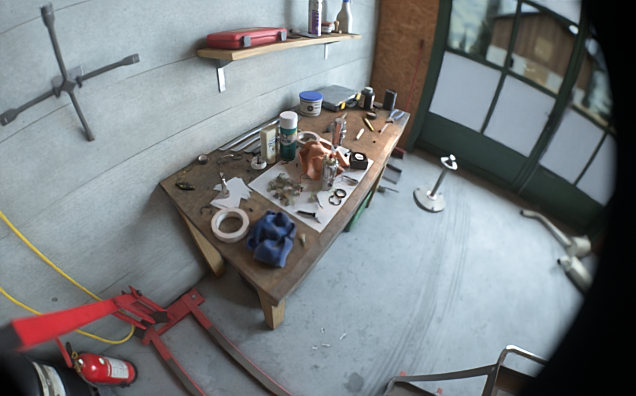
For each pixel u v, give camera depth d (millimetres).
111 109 523
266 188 724
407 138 2201
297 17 958
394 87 2055
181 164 808
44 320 149
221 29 696
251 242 555
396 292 1065
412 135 2141
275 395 651
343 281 1186
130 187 662
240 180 752
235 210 618
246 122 1001
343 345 855
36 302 394
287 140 774
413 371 635
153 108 634
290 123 734
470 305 838
